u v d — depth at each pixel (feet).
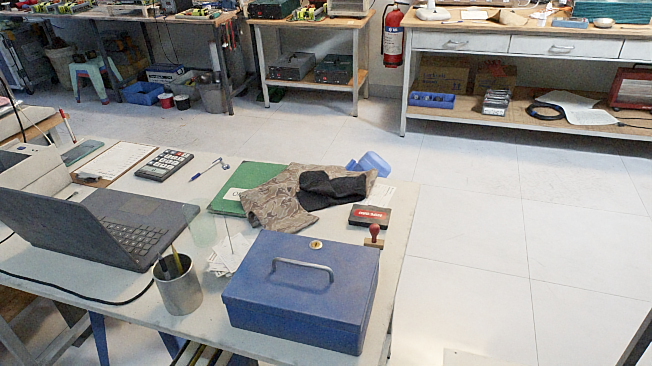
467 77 9.380
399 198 3.517
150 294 2.764
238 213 3.374
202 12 9.225
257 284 2.410
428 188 7.772
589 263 6.057
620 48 7.161
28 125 4.562
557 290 5.679
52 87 13.174
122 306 2.691
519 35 7.543
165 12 9.941
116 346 5.256
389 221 3.275
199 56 12.546
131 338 5.345
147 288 2.789
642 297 5.520
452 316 5.405
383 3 10.037
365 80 11.003
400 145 9.150
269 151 9.187
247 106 11.270
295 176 3.728
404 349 5.044
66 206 2.386
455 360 4.551
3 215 2.854
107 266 3.000
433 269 6.095
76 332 4.888
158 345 5.241
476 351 4.980
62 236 2.819
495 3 8.597
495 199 7.406
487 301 5.578
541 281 5.821
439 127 9.770
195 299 2.610
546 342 5.038
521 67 9.852
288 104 11.260
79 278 2.914
